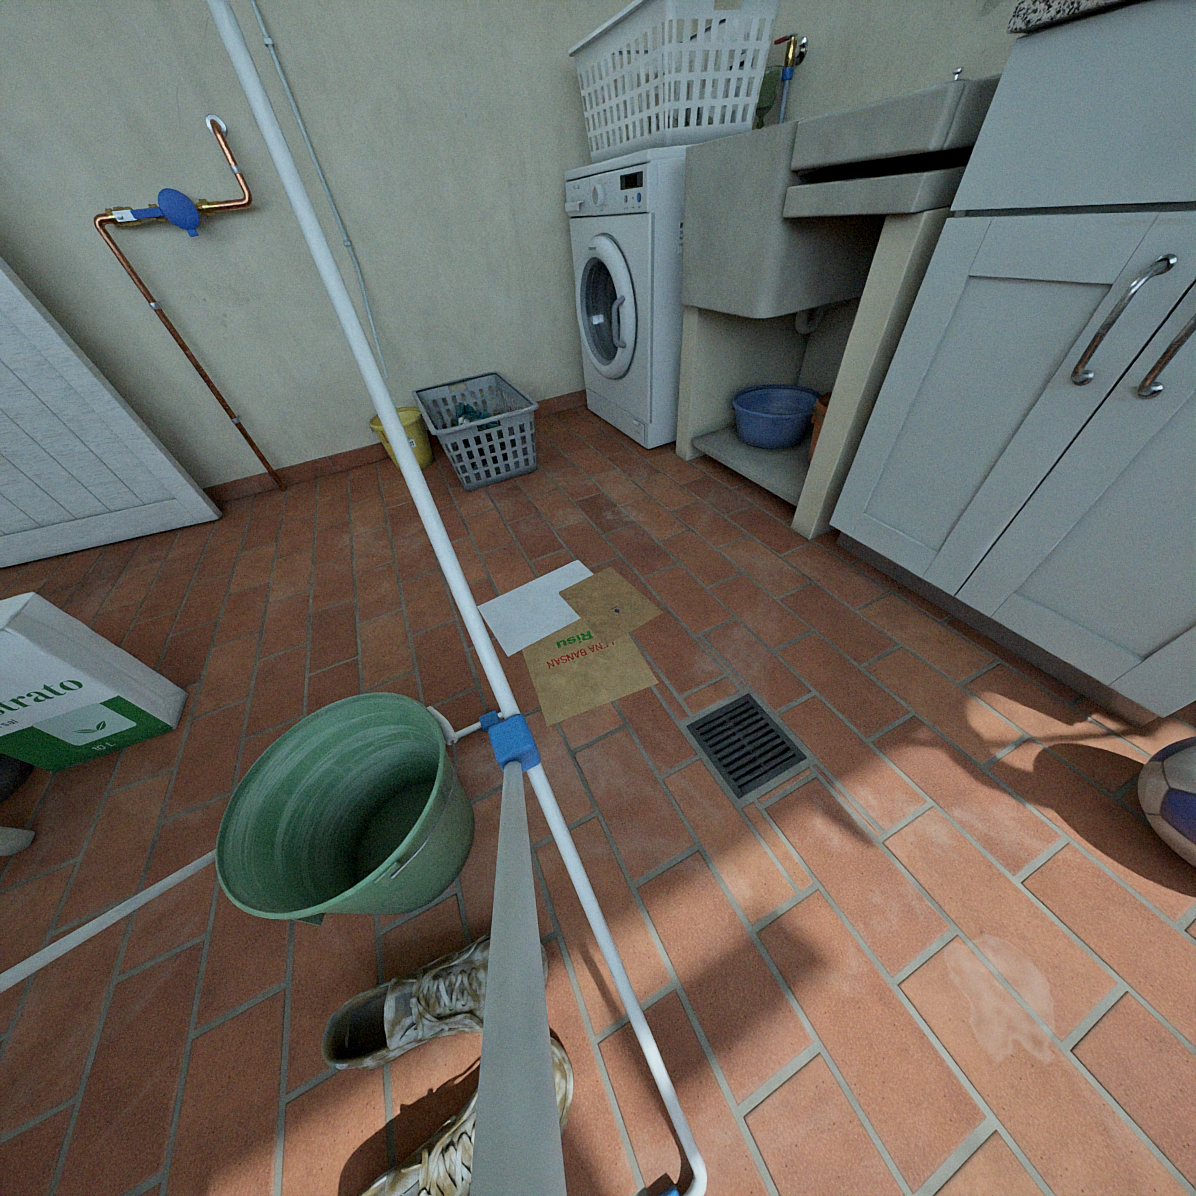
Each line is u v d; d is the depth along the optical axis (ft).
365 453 6.060
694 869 2.110
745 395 4.931
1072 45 1.647
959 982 1.733
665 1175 1.463
